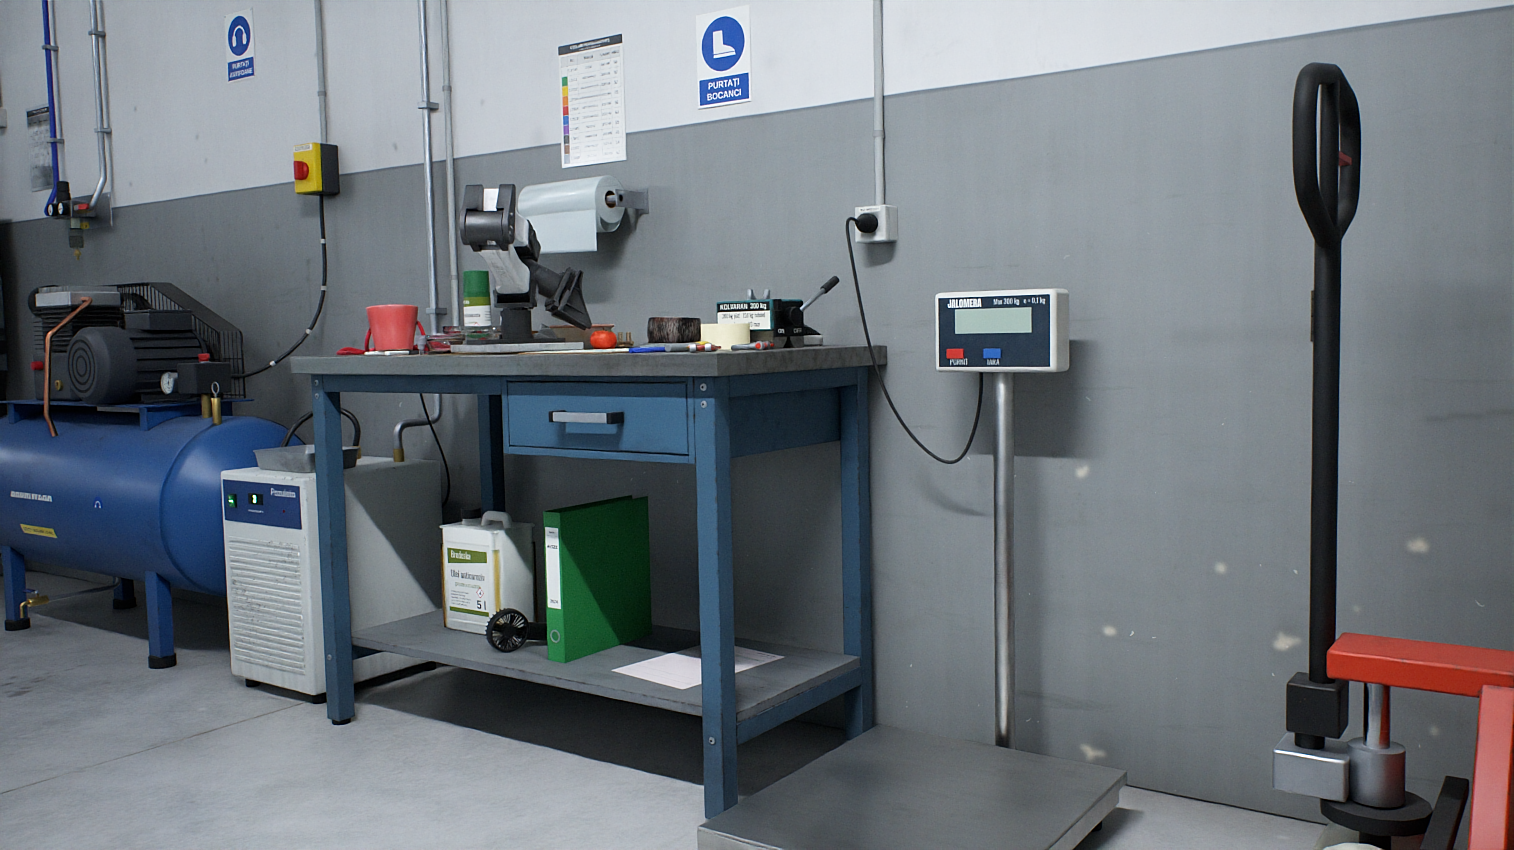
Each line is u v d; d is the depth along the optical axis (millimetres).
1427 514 2013
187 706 2987
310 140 3625
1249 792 2209
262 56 3728
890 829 1930
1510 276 1922
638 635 2752
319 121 3594
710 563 2150
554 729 2754
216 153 3904
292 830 2218
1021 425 2408
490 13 3160
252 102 3775
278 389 3807
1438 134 1964
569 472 3119
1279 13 2085
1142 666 2305
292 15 3630
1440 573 2008
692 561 2910
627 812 2268
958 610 2517
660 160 2876
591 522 2615
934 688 2562
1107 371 2302
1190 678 2255
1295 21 2072
